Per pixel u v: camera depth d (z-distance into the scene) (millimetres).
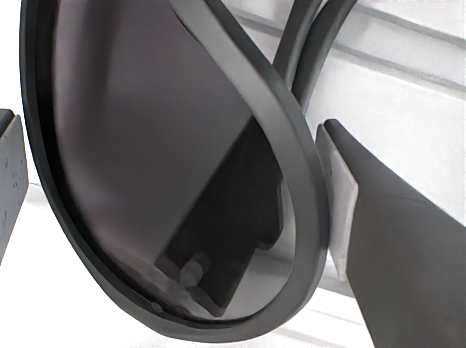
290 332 198
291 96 133
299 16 153
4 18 164
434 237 106
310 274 143
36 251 190
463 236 106
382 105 169
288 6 171
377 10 160
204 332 165
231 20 130
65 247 189
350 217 130
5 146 138
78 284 194
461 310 89
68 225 166
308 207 135
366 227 121
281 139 130
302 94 161
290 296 147
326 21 156
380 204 118
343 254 134
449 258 100
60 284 194
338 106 169
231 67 127
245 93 128
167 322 169
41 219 186
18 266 193
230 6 169
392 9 159
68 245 189
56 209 163
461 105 168
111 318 199
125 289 172
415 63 175
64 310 198
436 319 91
